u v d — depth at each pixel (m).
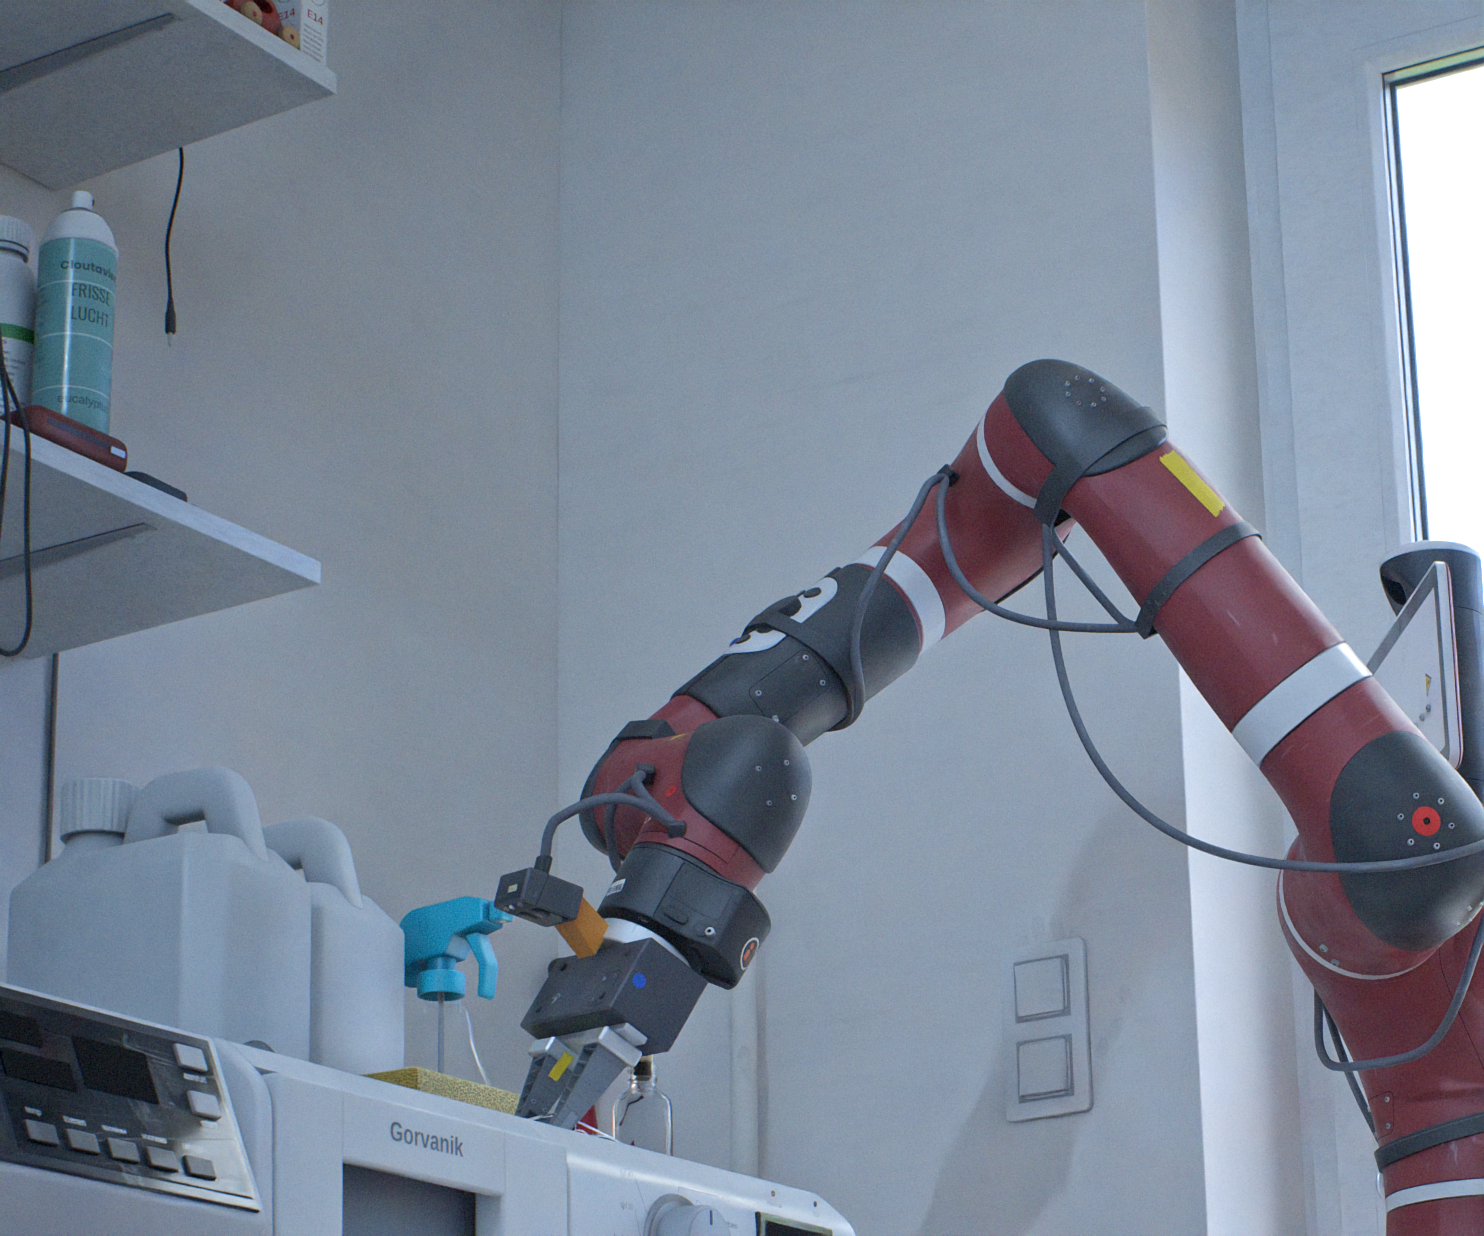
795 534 3.266
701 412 3.347
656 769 2.356
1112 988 3.014
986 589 2.634
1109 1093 2.995
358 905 2.413
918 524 2.620
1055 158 3.222
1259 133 3.379
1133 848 3.033
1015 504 2.571
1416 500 3.239
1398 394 3.240
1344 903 2.509
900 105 3.317
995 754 3.117
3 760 2.661
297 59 2.641
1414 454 3.253
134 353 2.870
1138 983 3.004
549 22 3.519
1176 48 3.262
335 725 3.041
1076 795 3.070
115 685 2.790
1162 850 3.020
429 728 3.164
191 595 2.582
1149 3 3.220
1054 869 3.065
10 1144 1.613
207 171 2.990
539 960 3.263
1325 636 2.496
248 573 2.544
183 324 2.933
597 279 3.442
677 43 3.460
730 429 3.327
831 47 3.370
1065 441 2.510
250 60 2.620
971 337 3.223
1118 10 3.225
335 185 3.154
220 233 2.995
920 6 3.331
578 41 3.521
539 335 3.420
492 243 3.370
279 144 3.088
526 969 3.243
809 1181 3.113
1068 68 3.237
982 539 2.610
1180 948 2.993
